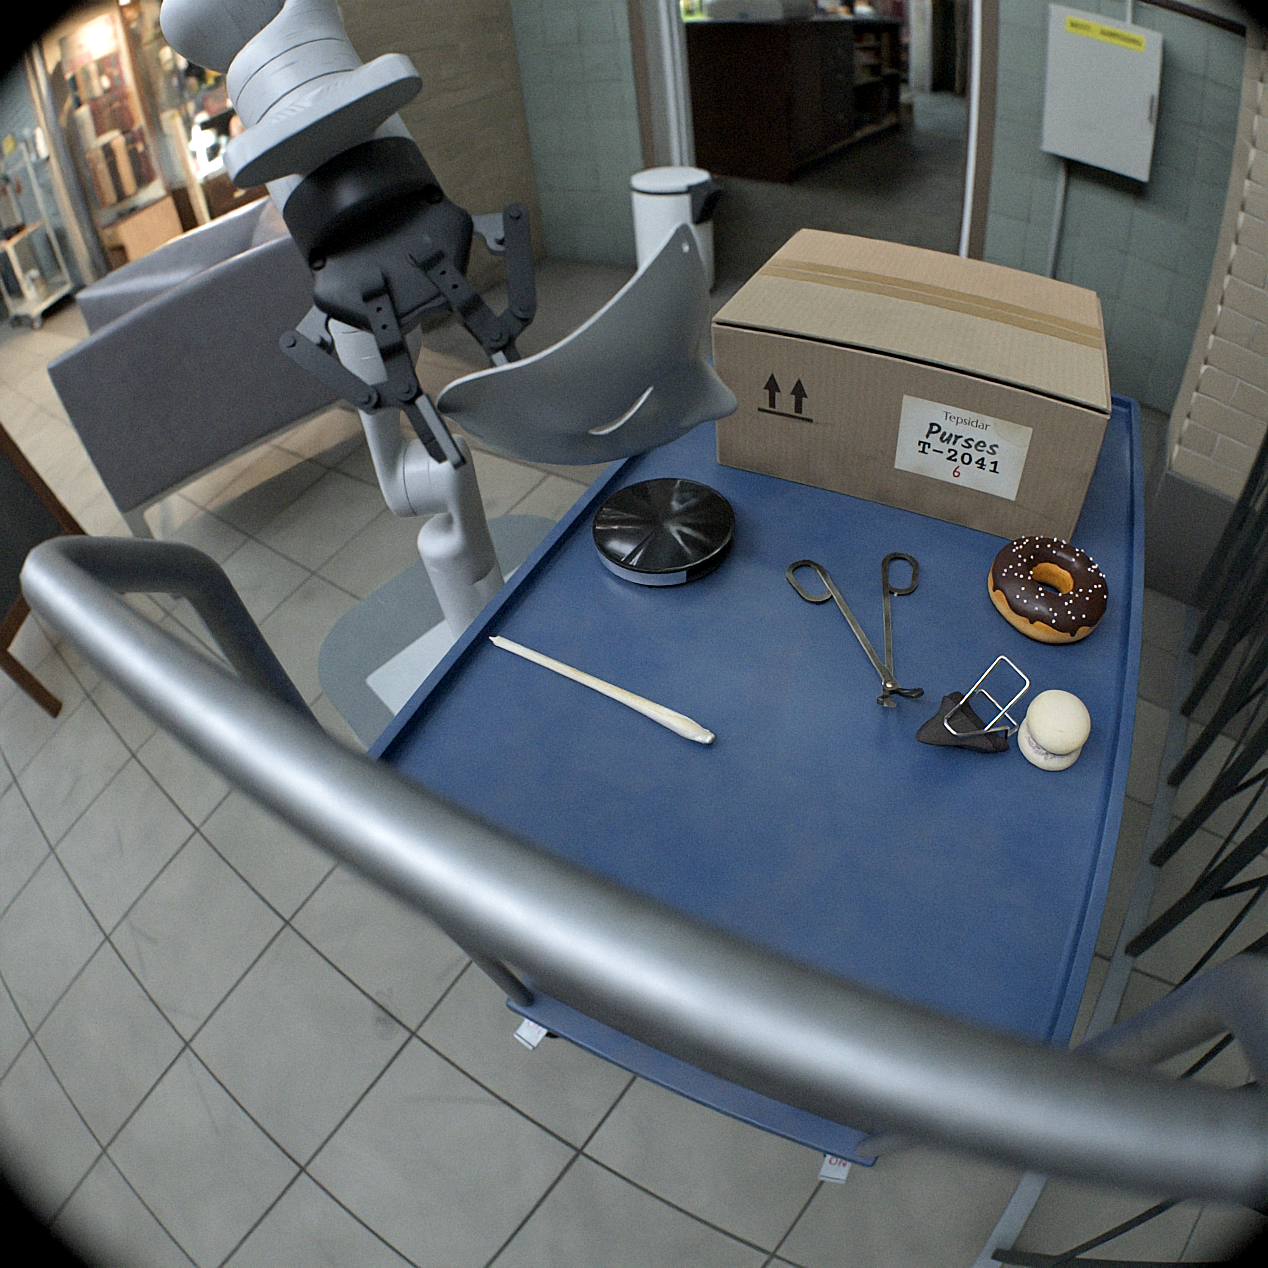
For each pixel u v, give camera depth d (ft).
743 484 2.324
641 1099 3.007
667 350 1.033
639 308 0.943
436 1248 2.497
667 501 2.179
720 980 0.380
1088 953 1.243
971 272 2.198
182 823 4.101
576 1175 2.766
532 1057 3.168
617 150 7.690
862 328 1.924
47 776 4.373
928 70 19.193
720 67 10.069
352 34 5.396
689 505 2.159
